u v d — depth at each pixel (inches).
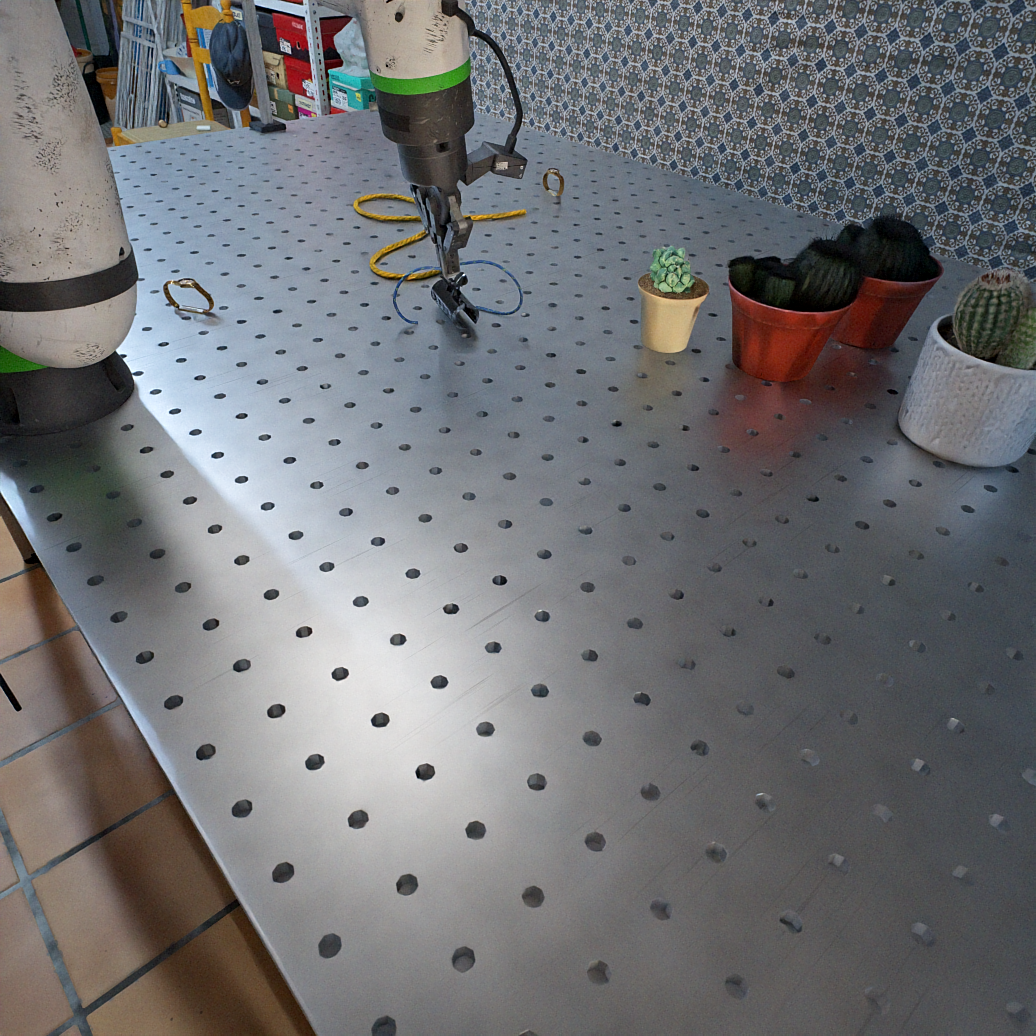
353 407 32.47
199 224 48.74
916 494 28.86
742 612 23.89
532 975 15.78
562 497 28.11
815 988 15.75
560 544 26.11
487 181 57.42
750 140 54.68
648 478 29.16
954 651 22.90
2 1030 43.47
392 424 31.54
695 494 28.47
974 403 28.69
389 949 16.09
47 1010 44.29
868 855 17.96
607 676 21.81
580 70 63.35
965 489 29.19
